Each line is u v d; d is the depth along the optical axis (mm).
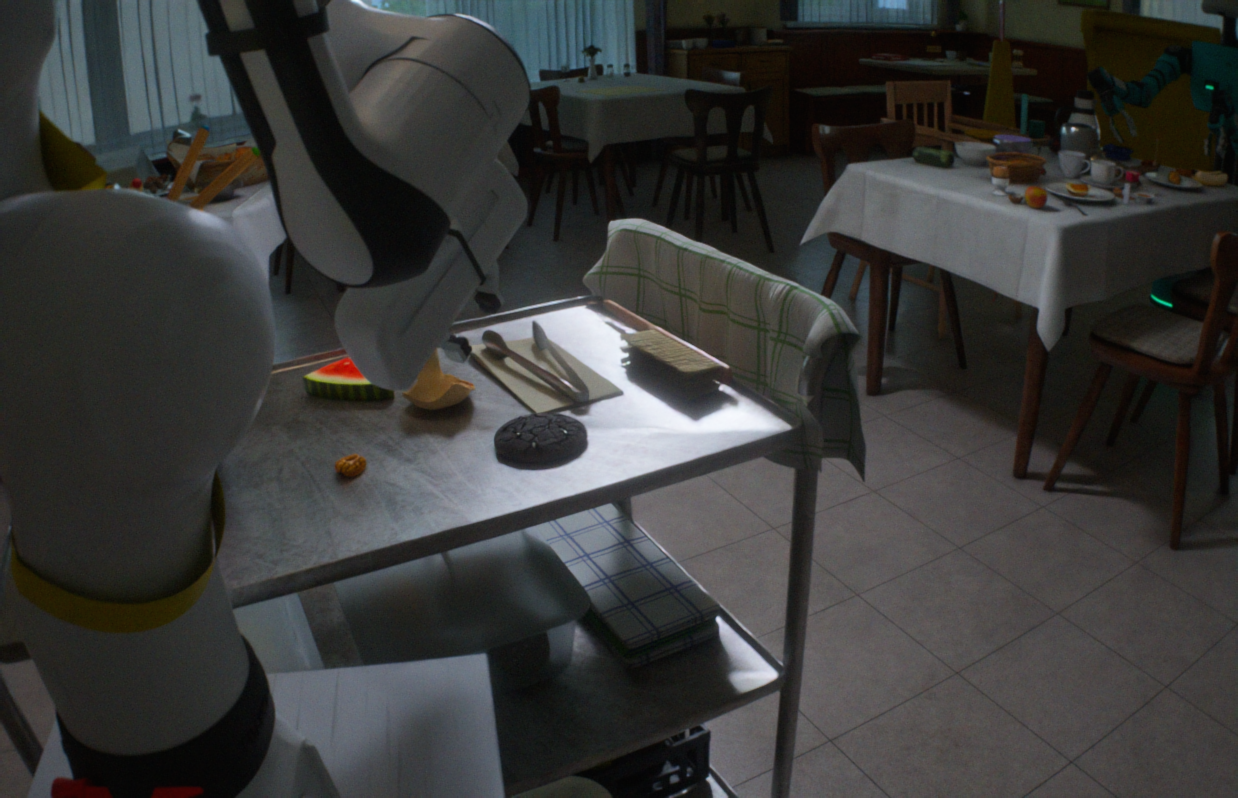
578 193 5856
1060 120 6658
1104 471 2420
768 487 2451
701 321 1058
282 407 979
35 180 322
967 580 2016
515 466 844
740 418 919
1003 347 3288
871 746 1571
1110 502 2268
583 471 832
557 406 948
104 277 246
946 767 1501
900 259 2847
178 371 261
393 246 468
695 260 1062
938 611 1922
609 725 960
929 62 6518
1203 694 1562
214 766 369
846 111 7003
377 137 453
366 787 515
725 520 2311
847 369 921
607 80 5323
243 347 285
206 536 367
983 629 1850
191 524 340
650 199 5616
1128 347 2060
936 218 2381
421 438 901
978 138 3059
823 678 1755
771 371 945
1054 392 2915
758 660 1050
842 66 7345
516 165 4201
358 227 455
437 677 613
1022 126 3142
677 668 1044
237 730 384
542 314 1219
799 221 5030
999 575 2022
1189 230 2338
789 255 4423
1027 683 1679
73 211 264
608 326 1169
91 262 248
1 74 248
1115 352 2064
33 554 293
